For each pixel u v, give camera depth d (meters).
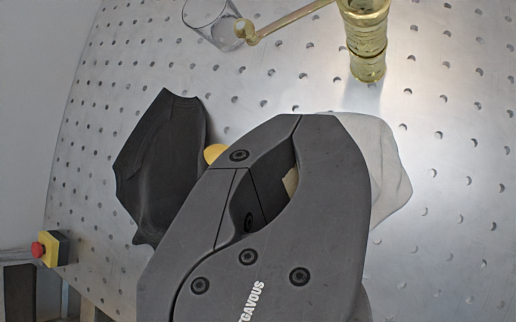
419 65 0.358
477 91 0.321
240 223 0.105
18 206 0.572
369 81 0.382
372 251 0.352
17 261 0.549
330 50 0.413
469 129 0.322
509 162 0.293
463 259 0.301
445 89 0.341
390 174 0.344
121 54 0.594
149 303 0.073
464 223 0.309
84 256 0.561
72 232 0.586
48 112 0.615
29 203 0.601
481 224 0.299
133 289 0.495
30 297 0.714
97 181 0.567
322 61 0.415
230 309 0.068
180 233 0.090
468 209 0.309
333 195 0.088
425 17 0.360
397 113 0.364
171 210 0.446
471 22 0.331
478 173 0.310
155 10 0.574
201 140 0.468
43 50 0.563
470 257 0.298
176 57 0.526
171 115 0.507
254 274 0.074
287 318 0.063
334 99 0.401
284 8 0.452
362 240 0.074
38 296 0.882
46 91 0.598
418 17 0.365
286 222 0.085
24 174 0.580
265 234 0.083
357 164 0.097
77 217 0.583
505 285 0.269
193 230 0.090
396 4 0.380
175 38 0.535
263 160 0.115
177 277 0.078
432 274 0.315
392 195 0.334
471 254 0.298
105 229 0.541
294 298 0.067
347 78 0.398
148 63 0.554
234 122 0.458
